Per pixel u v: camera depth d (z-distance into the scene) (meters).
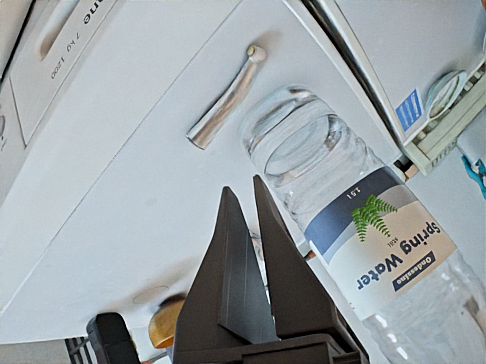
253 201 0.410
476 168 0.508
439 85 0.387
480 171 0.451
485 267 0.460
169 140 0.262
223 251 0.137
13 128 0.257
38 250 0.298
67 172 0.241
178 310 0.532
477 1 0.302
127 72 0.200
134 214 0.319
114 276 0.407
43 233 0.282
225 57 0.223
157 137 0.254
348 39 0.259
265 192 0.146
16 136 0.250
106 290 0.432
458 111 0.475
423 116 0.478
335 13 0.230
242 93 0.236
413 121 0.469
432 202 0.561
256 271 0.158
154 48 0.195
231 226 0.150
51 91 0.219
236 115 0.274
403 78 0.353
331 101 0.320
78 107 0.207
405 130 0.480
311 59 0.260
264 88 0.263
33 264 0.313
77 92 0.204
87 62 0.195
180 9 0.182
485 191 0.430
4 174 0.257
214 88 0.241
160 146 0.263
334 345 0.094
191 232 0.401
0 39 0.312
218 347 0.111
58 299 0.396
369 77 0.317
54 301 0.396
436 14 0.286
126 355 0.458
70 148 0.225
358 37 0.263
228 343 0.117
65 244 0.309
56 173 0.237
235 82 0.236
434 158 0.498
